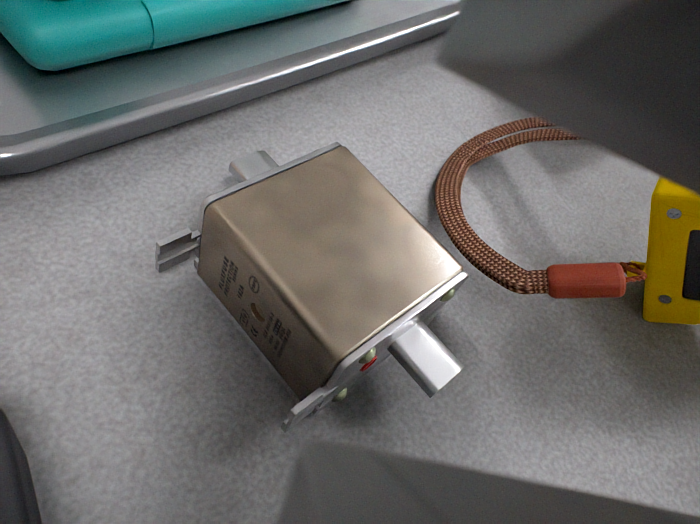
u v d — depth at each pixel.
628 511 0.063
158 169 0.166
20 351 0.128
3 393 0.122
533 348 0.169
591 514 0.057
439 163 0.204
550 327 0.176
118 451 0.122
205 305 0.146
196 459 0.125
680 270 0.170
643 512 0.065
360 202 0.142
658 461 0.160
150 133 0.173
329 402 0.139
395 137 0.205
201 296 0.147
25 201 0.148
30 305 0.134
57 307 0.135
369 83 0.219
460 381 0.155
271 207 0.132
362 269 0.130
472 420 0.150
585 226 0.207
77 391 0.126
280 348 0.133
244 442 0.130
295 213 0.134
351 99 0.210
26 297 0.135
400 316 0.127
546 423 0.156
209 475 0.124
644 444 0.161
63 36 0.163
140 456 0.122
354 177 0.146
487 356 0.163
